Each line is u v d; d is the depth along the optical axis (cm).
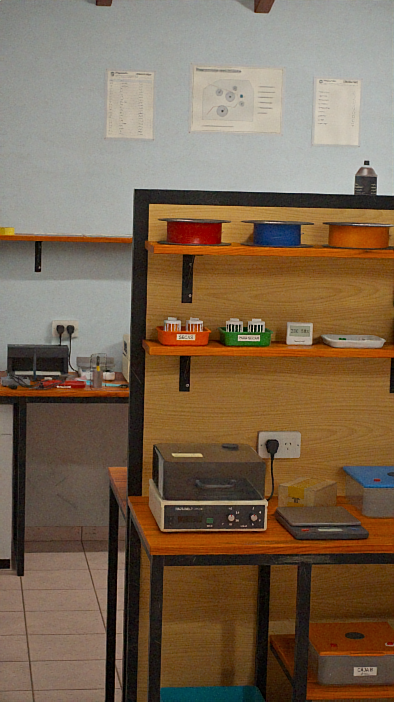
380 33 701.2
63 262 694.1
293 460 429.3
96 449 707.6
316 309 424.5
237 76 694.1
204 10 688.4
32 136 684.8
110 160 691.2
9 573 653.3
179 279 417.9
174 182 696.6
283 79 697.3
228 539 378.3
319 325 425.3
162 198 414.2
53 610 602.1
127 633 426.0
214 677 434.3
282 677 437.2
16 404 695.5
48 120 684.9
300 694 380.5
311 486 410.4
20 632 573.1
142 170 693.8
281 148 701.6
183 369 420.5
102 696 507.7
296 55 697.0
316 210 420.9
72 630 577.4
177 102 692.1
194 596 430.3
